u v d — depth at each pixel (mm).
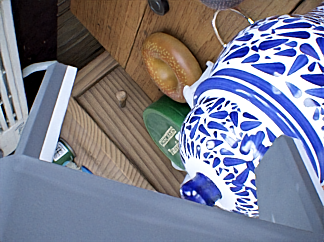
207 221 94
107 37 764
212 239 91
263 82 291
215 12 495
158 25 614
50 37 809
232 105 293
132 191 93
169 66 589
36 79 922
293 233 101
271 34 303
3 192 82
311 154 280
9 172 86
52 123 120
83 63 1130
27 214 80
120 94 812
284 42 294
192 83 585
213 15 501
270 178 159
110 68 895
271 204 153
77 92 867
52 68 144
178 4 546
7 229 76
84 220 84
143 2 604
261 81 292
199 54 583
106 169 909
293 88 282
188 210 95
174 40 582
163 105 667
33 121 118
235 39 328
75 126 875
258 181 167
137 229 86
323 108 280
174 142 692
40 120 119
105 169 911
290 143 160
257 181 168
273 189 155
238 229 96
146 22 633
